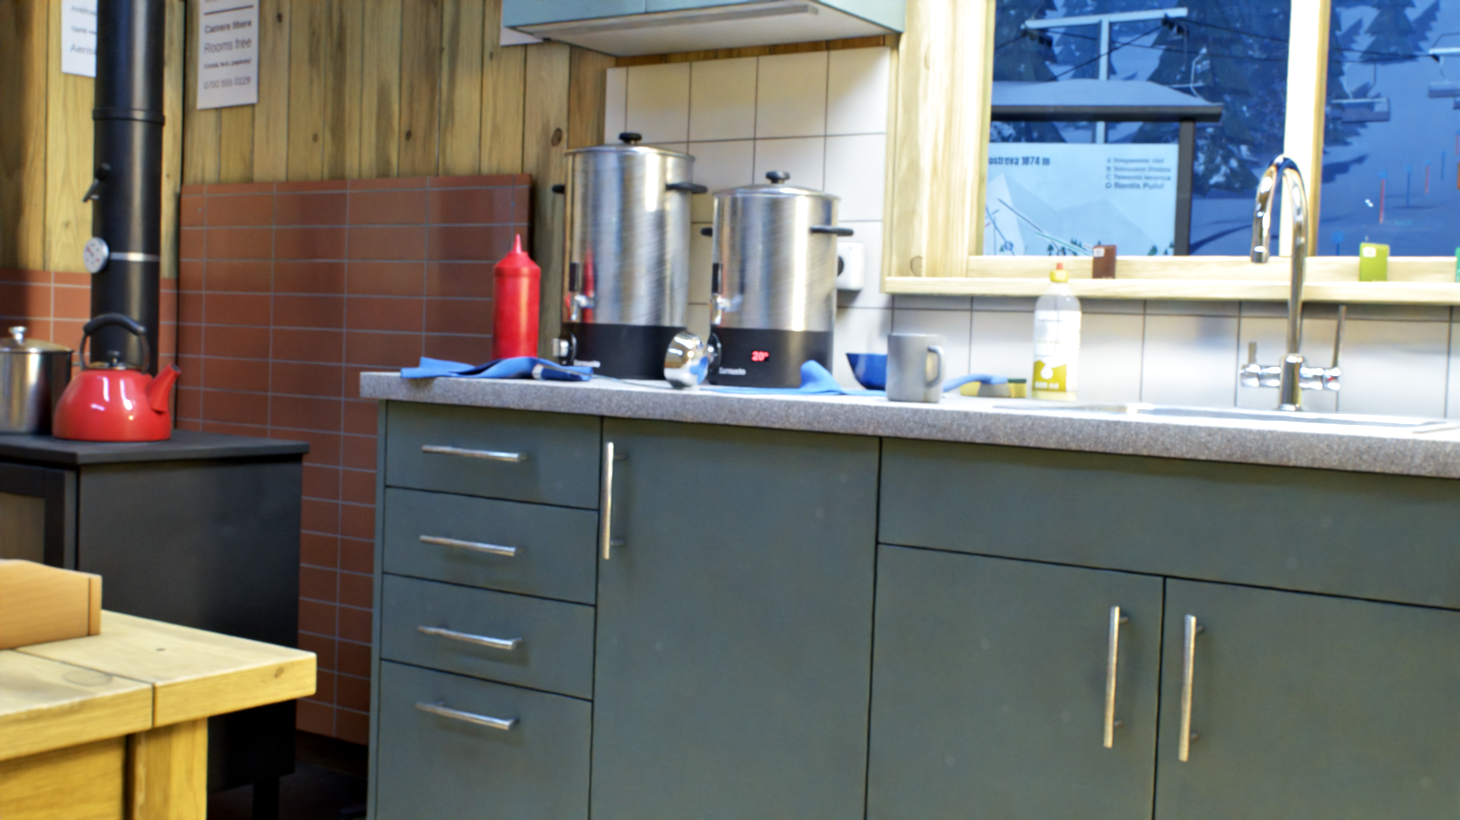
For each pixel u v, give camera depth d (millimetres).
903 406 2094
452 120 3376
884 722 2163
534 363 2574
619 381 2437
